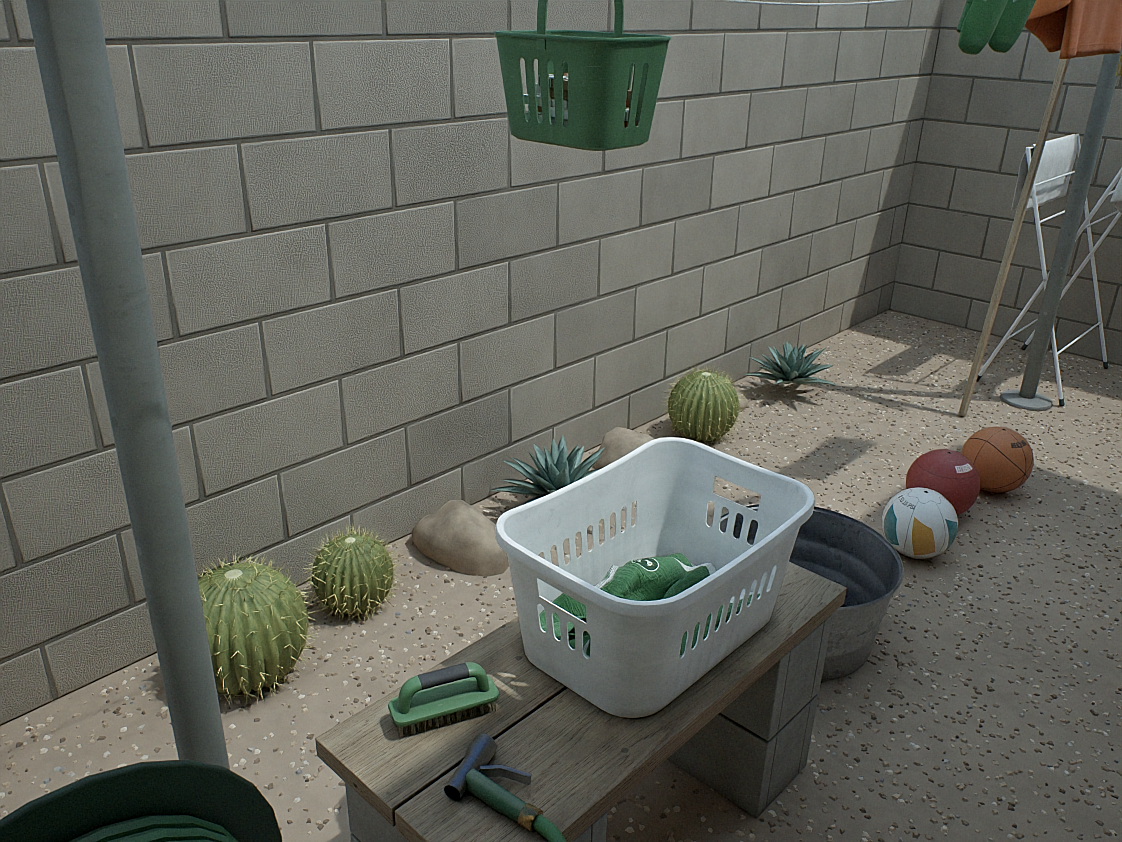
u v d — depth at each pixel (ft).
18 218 5.690
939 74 14.305
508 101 3.371
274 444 7.570
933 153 14.708
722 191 11.187
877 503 9.808
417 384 8.519
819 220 13.192
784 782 6.168
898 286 15.751
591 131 3.165
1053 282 11.669
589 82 3.080
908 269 15.544
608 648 4.565
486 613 7.913
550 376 9.879
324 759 4.612
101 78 2.851
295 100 6.787
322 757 4.623
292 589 6.977
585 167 9.284
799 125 12.013
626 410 11.113
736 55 10.556
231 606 6.580
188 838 2.233
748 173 11.481
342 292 7.605
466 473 9.375
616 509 5.741
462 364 8.863
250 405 7.301
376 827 4.764
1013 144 13.866
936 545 8.495
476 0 7.692
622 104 3.161
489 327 8.978
